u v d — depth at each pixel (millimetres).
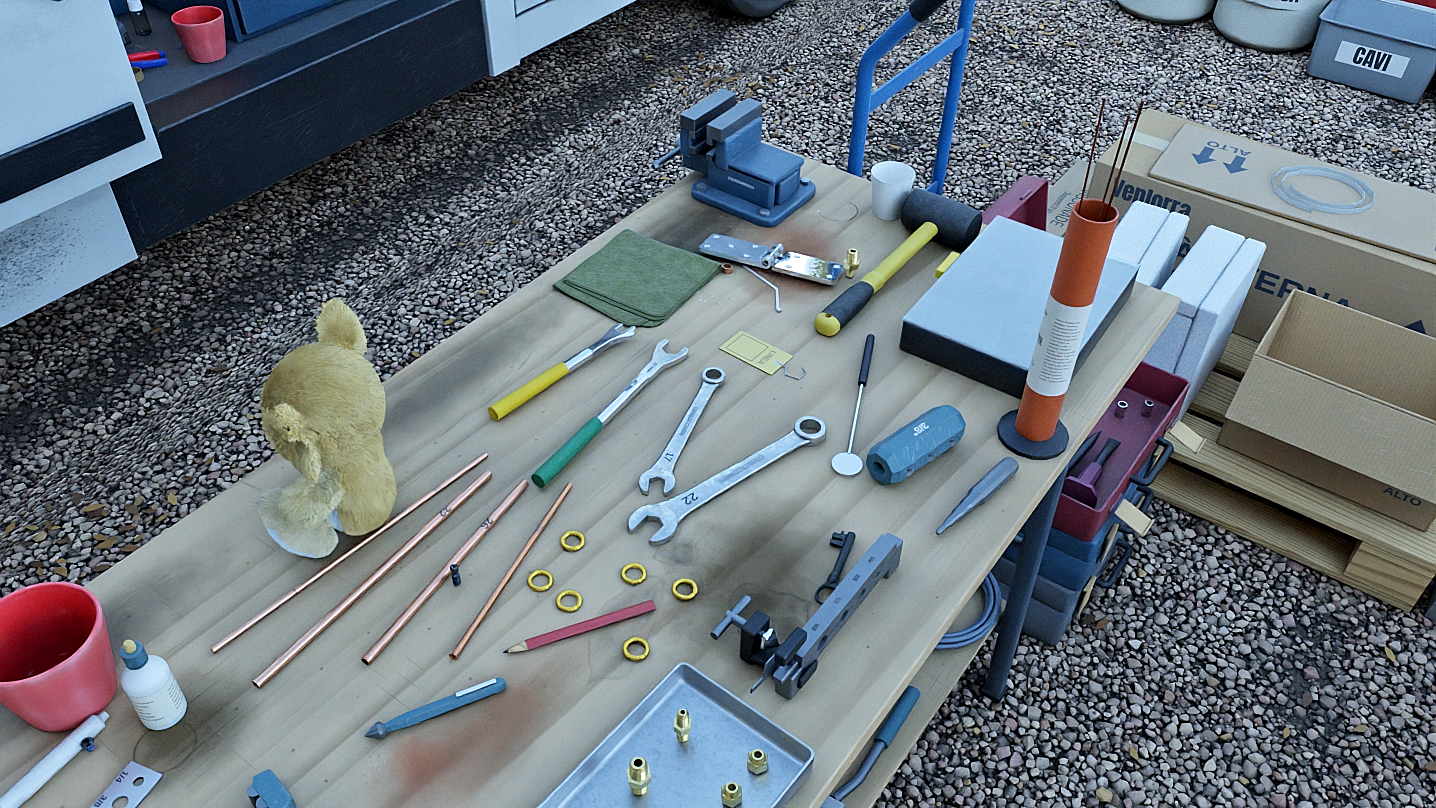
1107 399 1357
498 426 1303
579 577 1143
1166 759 1954
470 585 1133
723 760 992
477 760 992
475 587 1132
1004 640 1909
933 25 4145
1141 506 2103
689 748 1000
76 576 2209
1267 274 2479
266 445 2488
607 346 1397
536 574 1141
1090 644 2129
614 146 3455
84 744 982
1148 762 1953
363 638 1084
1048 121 3623
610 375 1372
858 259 1560
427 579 1138
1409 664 2109
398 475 1243
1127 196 2577
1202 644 2138
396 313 2845
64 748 977
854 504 1223
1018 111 3659
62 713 980
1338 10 3939
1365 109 3729
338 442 1064
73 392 2607
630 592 1130
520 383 1359
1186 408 2378
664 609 1115
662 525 1191
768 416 1323
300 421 1032
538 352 1402
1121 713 2021
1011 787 1913
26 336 2751
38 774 959
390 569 1147
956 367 1380
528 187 3271
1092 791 1913
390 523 1185
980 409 1338
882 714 1044
